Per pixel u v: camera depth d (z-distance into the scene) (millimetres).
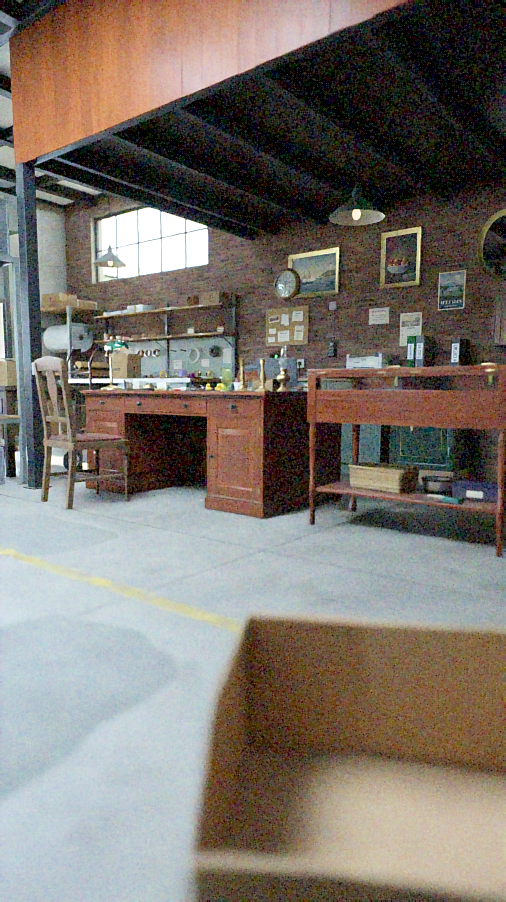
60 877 969
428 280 5437
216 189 5262
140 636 1888
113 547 2945
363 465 3588
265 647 1281
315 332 6219
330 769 1230
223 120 3847
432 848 1025
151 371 7749
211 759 925
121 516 3660
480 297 5172
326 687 1269
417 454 5087
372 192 5327
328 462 4192
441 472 4960
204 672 1653
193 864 821
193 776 1213
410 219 5498
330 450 4202
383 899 795
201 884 819
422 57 3192
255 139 4108
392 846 1028
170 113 3834
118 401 4382
